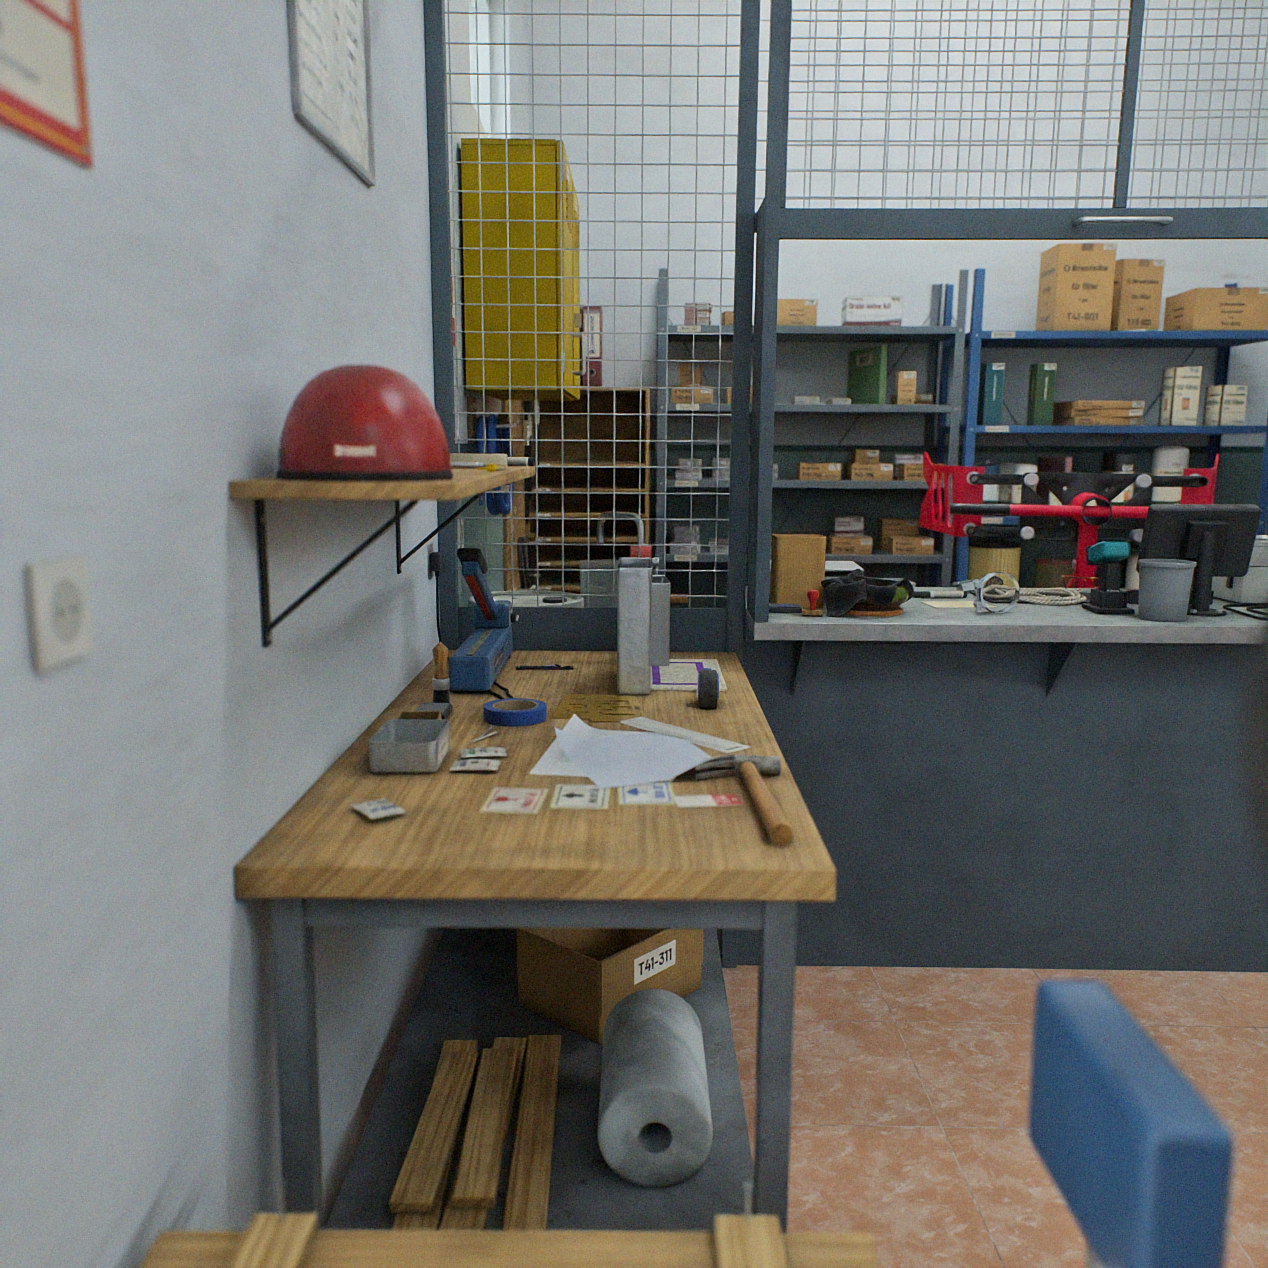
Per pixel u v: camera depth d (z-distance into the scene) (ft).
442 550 8.747
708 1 15.365
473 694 7.316
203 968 4.082
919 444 16.361
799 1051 8.079
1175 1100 2.567
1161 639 8.250
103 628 3.297
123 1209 3.481
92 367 3.227
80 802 3.173
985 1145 7.037
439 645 6.953
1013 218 7.765
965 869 9.246
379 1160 5.780
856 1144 7.028
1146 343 15.368
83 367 3.176
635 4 15.372
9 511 2.809
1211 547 8.676
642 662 7.287
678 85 15.543
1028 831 9.190
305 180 5.258
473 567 7.272
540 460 16.348
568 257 10.351
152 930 3.650
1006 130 15.638
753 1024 8.444
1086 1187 2.793
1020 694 8.996
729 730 6.448
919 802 9.150
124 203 3.427
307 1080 4.616
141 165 3.544
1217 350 16.101
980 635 8.247
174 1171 3.857
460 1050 6.696
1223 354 16.105
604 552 16.575
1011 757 9.085
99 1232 3.330
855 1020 8.518
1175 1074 2.671
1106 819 9.171
